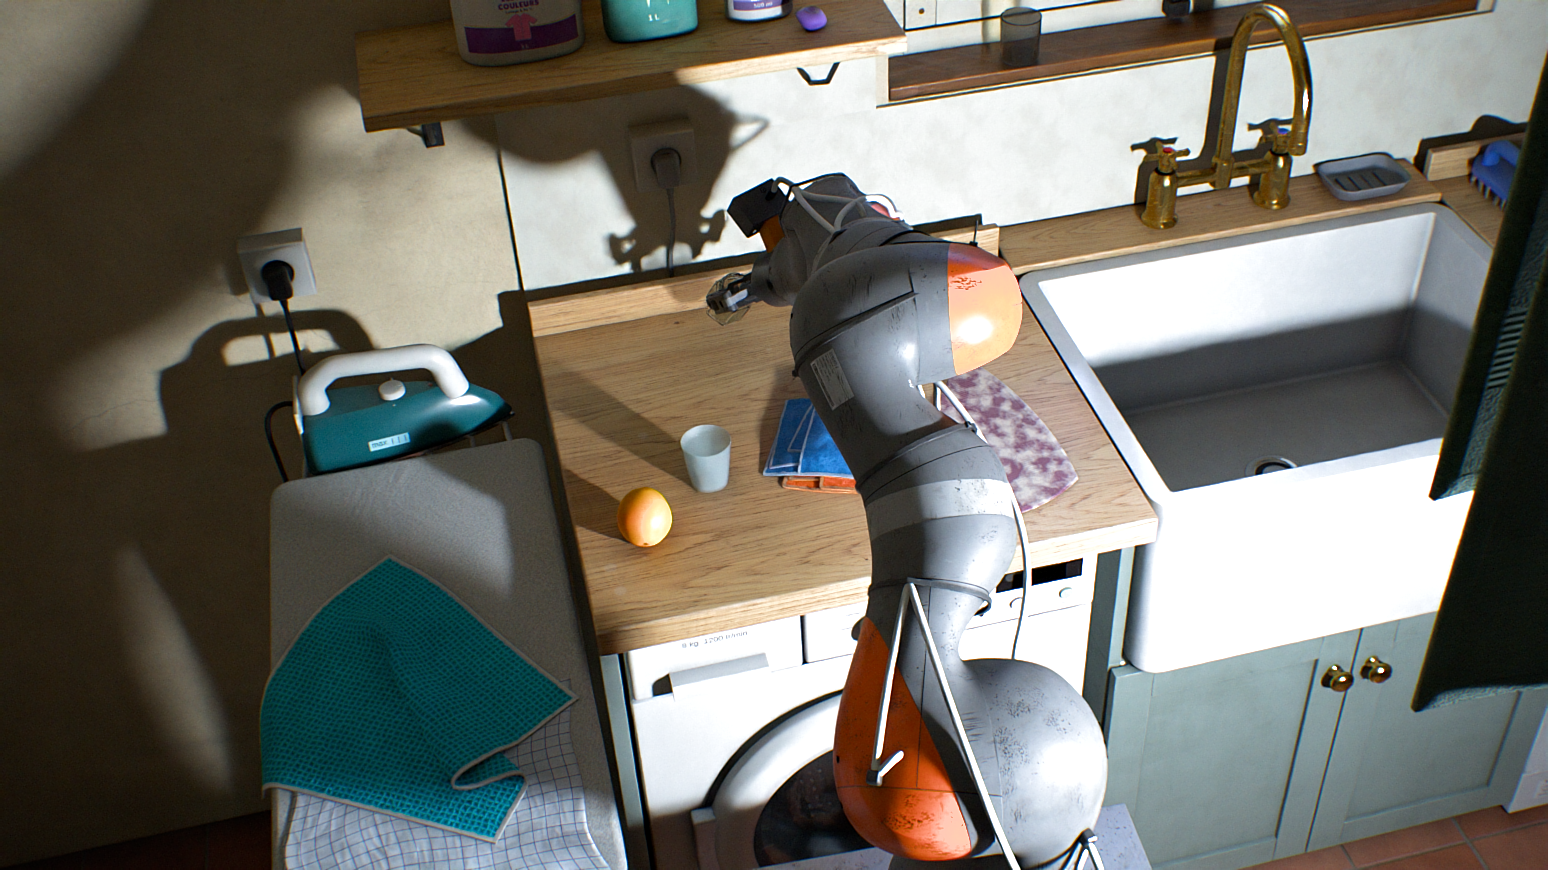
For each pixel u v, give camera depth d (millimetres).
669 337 2296
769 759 2111
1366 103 2488
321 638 1918
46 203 2077
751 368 2236
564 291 2336
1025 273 2392
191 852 2771
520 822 1712
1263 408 2563
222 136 2081
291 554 2031
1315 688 2328
